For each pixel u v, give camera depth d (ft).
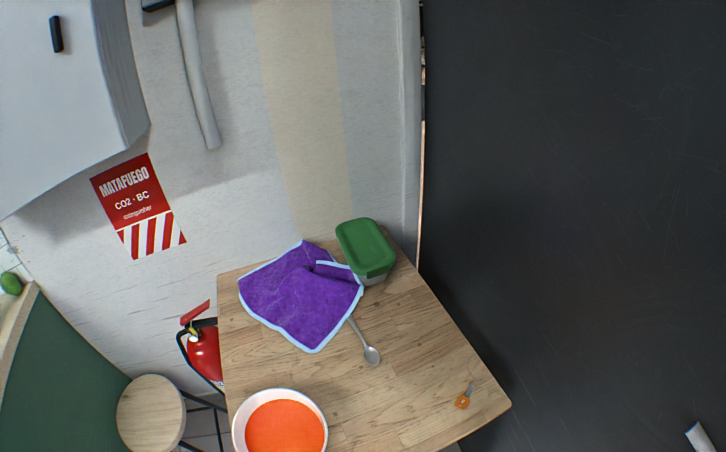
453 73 1.605
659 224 0.586
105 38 0.780
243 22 1.346
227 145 1.759
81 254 1.600
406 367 1.541
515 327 1.550
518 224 1.395
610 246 0.821
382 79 1.903
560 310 1.147
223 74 1.488
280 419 1.223
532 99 1.060
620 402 0.719
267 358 1.621
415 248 2.980
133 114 1.170
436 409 1.314
